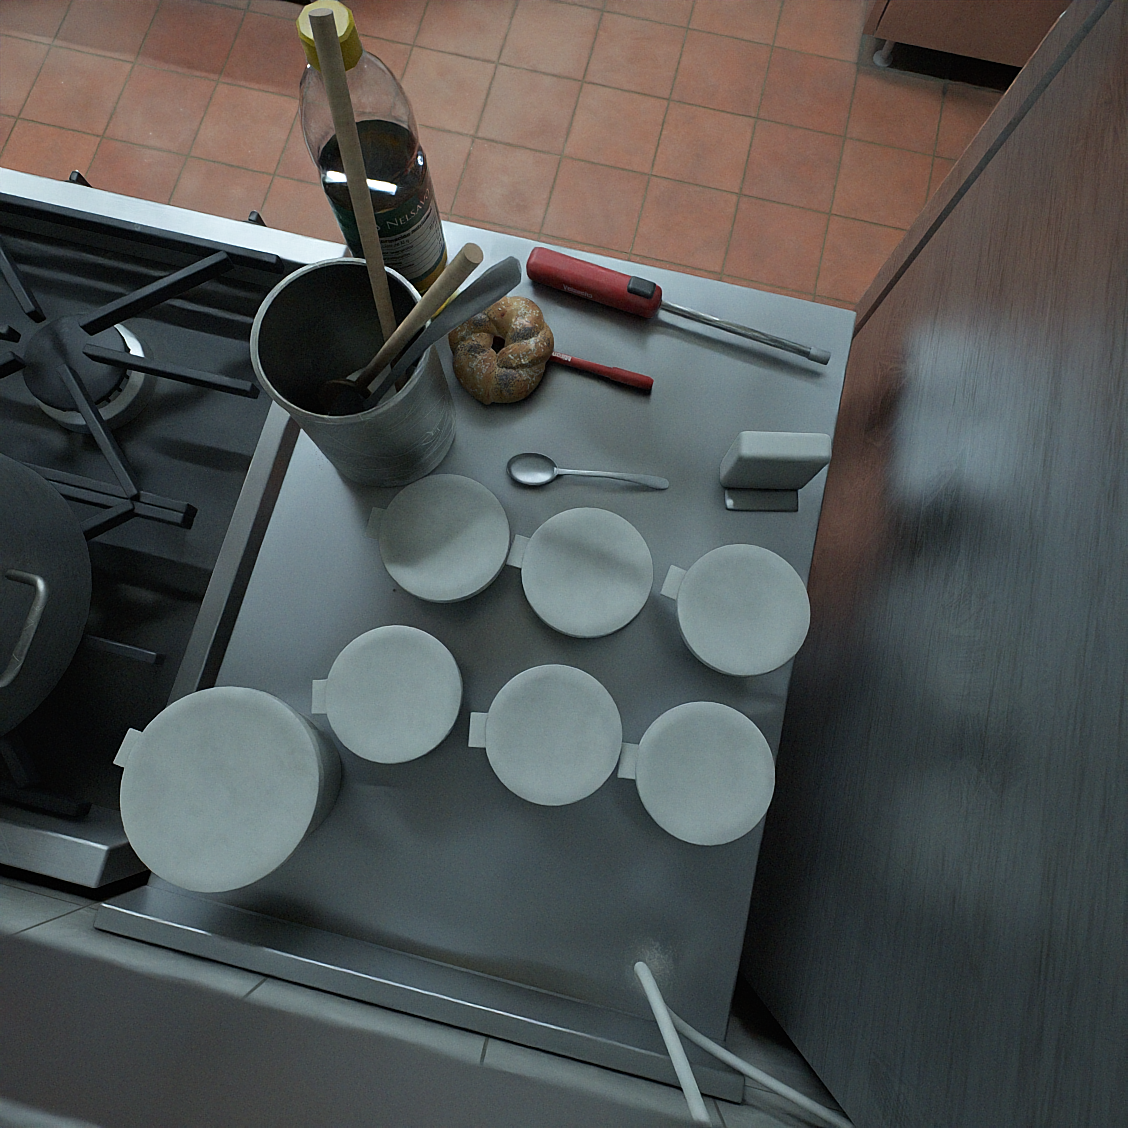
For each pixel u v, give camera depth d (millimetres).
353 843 587
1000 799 351
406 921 576
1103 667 304
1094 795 292
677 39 1797
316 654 618
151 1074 56
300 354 583
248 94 1760
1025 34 1607
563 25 1804
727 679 615
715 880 583
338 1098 60
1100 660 307
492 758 539
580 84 1770
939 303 577
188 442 750
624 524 575
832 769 566
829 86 1772
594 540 574
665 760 540
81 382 688
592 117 1751
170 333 774
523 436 657
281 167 1720
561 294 686
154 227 712
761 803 533
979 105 1763
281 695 611
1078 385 369
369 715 546
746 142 1739
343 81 425
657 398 665
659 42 1795
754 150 1735
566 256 666
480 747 550
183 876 484
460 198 1705
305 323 566
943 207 619
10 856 566
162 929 519
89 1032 60
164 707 696
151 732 503
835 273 1671
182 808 494
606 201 1706
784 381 669
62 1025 60
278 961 515
